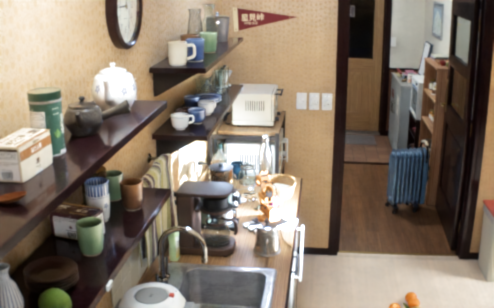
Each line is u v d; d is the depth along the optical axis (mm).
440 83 5065
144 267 2367
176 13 2783
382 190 5791
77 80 1664
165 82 2417
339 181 4292
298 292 3955
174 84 2415
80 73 1684
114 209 1672
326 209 4377
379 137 7630
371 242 4679
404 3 7189
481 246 4165
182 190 2592
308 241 4473
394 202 5294
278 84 4148
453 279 4059
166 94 2672
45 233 1487
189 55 2485
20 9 1302
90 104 1375
